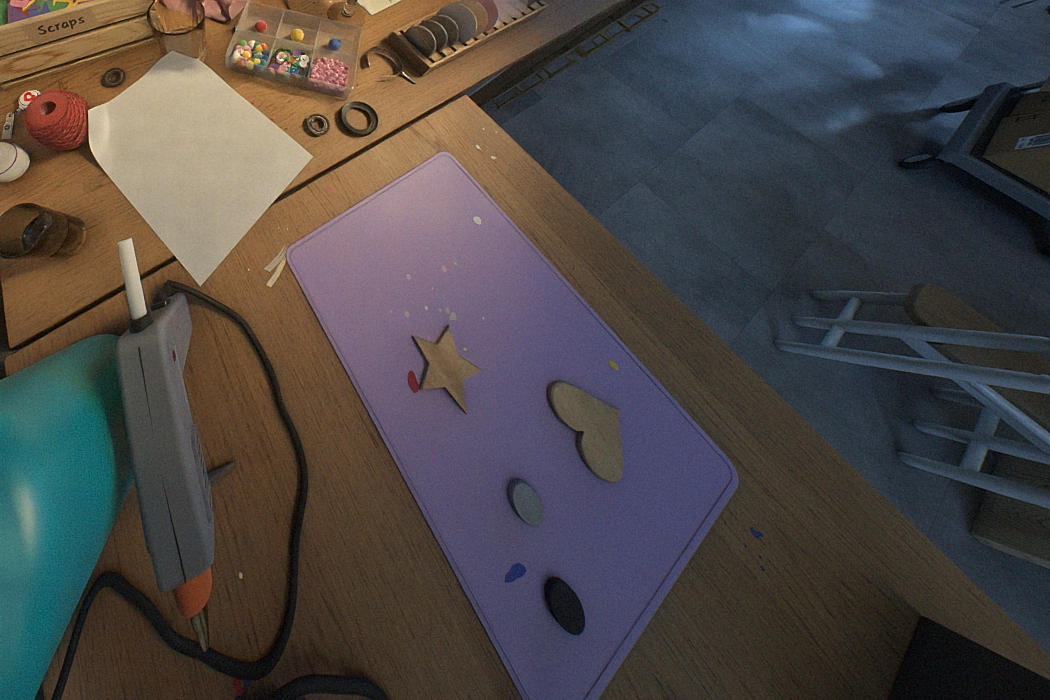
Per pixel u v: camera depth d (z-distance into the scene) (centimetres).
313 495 26.8
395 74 49.6
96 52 48.5
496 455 28.1
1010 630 23.9
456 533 25.8
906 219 124.1
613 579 24.7
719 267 114.3
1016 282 113.3
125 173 40.7
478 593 24.3
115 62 49.9
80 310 33.7
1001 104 132.8
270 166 41.5
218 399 29.8
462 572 24.8
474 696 22.1
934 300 89.6
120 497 19.5
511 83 108.6
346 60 50.8
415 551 25.4
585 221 38.7
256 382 30.5
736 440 29.0
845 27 177.8
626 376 31.0
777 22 179.0
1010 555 81.1
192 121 44.7
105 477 17.5
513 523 26.1
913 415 94.6
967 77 160.9
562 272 35.8
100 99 46.4
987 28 179.2
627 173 131.9
